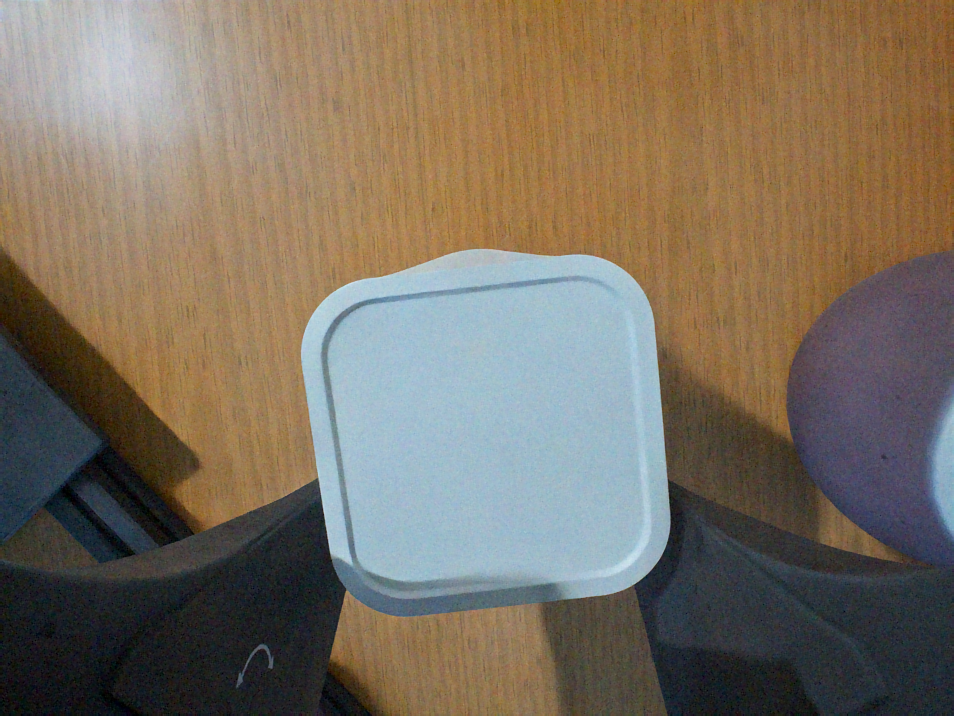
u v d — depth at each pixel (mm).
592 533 93
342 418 91
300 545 99
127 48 187
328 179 192
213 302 196
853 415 143
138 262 195
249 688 80
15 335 197
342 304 88
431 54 188
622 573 92
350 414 91
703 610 89
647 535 92
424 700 211
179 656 63
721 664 84
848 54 187
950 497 120
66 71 188
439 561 93
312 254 194
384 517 93
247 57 188
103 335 197
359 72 188
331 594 118
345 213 193
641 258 194
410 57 188
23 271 195
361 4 186
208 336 197
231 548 79
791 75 188
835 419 149
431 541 93
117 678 53
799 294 195
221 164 191
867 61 188
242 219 193
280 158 191
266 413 200
